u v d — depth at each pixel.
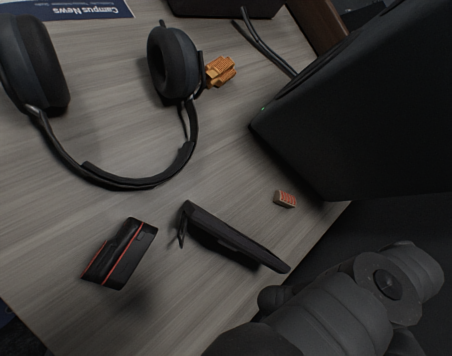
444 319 0.196
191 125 0.291
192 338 0.256
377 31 0.187
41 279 0.207
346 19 0.446
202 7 0.346
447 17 0.152
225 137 0.340
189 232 0.282
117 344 0.223
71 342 0.207
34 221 0.214
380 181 0.292
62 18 0.266
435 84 0.184
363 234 0.359
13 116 0.224
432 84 0.185
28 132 0.227
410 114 0.211
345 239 0.372
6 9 0.239
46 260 0.212
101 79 0.272
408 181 0.269
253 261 0.316
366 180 0.304
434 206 0.333
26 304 0.199
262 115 0.321
